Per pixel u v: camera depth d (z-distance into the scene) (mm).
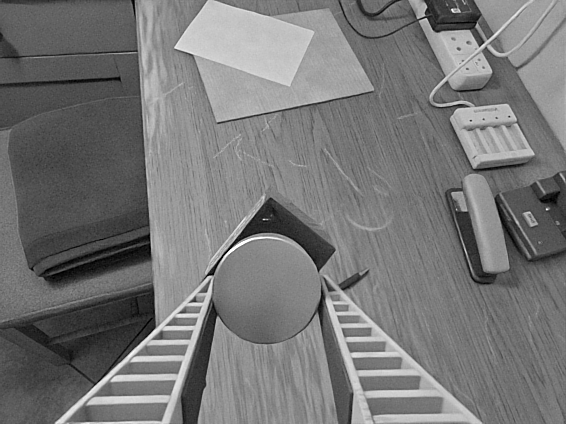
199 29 730
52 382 1114
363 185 622
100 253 732
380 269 562
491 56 787
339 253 566
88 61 943
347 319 141
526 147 662
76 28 866
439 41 748
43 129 786
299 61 720
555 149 696
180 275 528
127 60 961
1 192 830
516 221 587
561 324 554
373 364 117
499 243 543
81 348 1159
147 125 629
